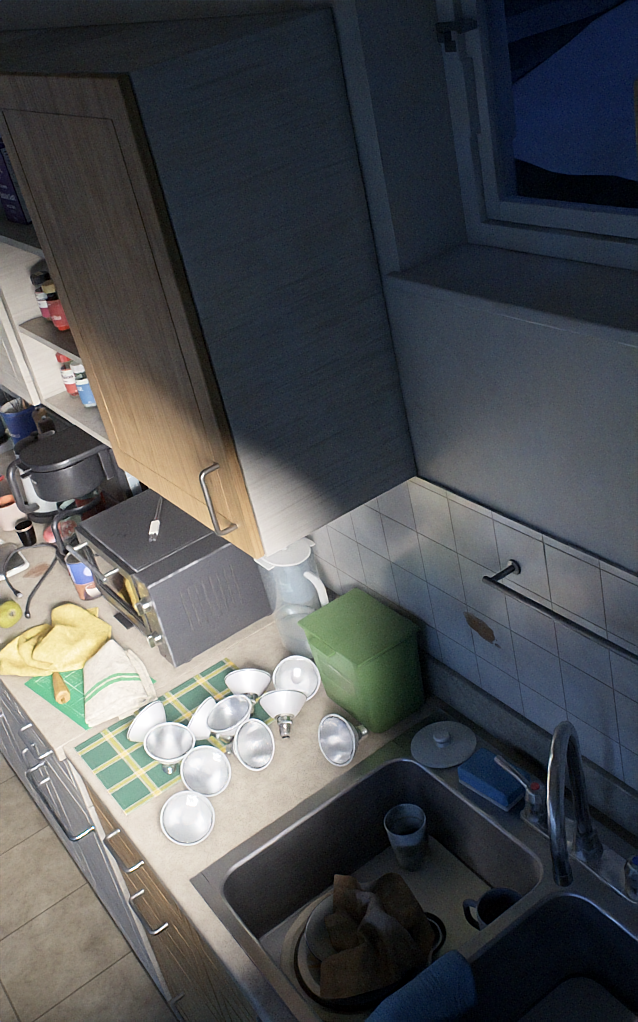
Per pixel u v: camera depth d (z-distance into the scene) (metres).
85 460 2.661
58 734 2.253
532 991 1.706
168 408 1.706
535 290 1.416
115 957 2.886
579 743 1.758
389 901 1.834
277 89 1.455
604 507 1.450
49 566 2.874
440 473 1.756
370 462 1.746
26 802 3.476
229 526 1.681
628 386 1.312
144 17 1.909
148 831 1.958
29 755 2.846
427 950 1.801
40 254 1.962
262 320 1.551
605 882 1.647
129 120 1.361
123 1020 2.722
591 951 1.702
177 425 1.707
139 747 2.155
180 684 2.301
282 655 2.316
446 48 1.508
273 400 1.604
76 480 2.660
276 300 1.553
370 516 2.015
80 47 1.746
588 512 1.483
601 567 1.501
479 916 1.753
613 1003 1.690
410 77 1.506
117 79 1.338
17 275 2.280
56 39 1.973
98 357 1.885
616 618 1.525
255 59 1.425
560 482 1.505
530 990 1.702
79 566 2.630
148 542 2.382
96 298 1.756
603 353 1.322
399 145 1.530
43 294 2.242
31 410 3.468
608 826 1.750
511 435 1.550
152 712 2.122
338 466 1.711
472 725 2.009
